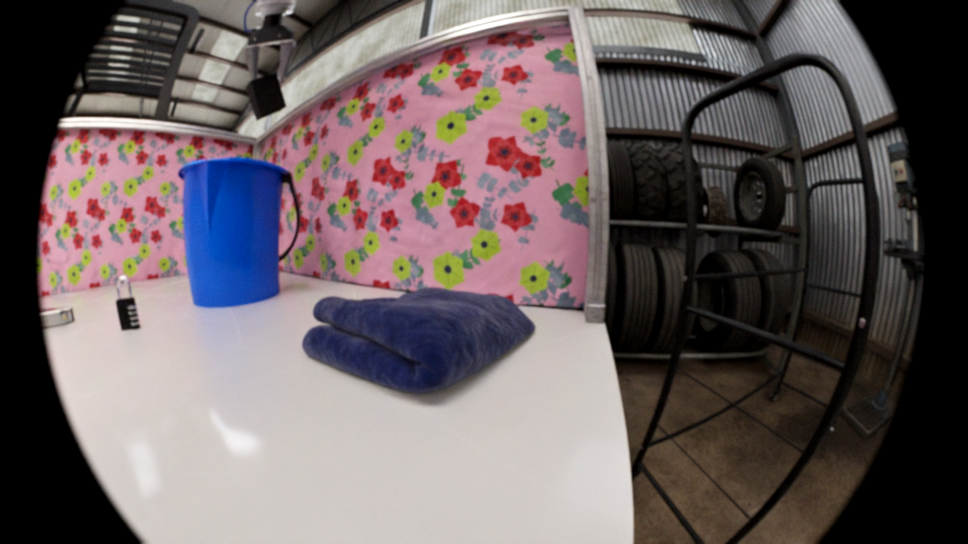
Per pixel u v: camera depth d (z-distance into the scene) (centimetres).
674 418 90.0
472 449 12.1
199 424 7.7
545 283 43.2
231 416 10.0
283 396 14.2
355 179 58.1
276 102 41.7
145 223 37.5
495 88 42.6
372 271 57.4
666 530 34.9
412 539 6.0
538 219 42.8
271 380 15.7
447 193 47.7
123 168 23.6
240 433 9.0
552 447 12.0
